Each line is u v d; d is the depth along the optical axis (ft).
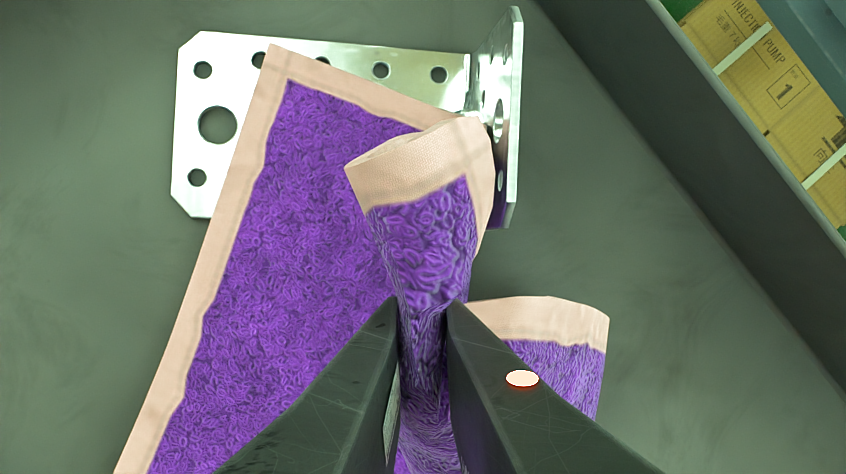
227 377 0.670
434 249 0.356
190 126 0.681
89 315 0.672
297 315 0.687
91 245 0.674
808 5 2.507
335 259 0.689
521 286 0.735
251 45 0.691
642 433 0.751
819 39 2.511
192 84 0.682
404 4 0.723
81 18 0.676
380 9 0.719
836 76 2.549
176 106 0.679
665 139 0.719
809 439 0.780
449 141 0.354
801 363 0.780
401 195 0.348
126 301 0.677
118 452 0.674
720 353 0.766
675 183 0.761
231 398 0.666
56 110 0.671
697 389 0.762
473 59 0.717
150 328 0.680
